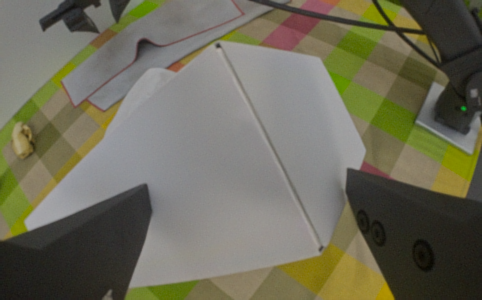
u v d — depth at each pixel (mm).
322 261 302
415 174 336
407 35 460
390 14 494
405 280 68
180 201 97
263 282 298
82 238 64
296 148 88
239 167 83
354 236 310
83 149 416
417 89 399
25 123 467
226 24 508
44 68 500
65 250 57
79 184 129
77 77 497
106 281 71
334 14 504
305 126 102
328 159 108
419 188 72
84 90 480
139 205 94
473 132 343
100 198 122
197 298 297
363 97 402
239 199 85
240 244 90
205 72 80
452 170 331
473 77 252
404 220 68
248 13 510
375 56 441
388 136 367
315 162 96
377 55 441
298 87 114
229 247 92
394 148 357
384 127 374
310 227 77
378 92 404
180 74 84
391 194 73
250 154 80
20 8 397
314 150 100
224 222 90
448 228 52
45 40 472
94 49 543
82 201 132
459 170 329
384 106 391
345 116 163
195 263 102
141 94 155
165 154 95
